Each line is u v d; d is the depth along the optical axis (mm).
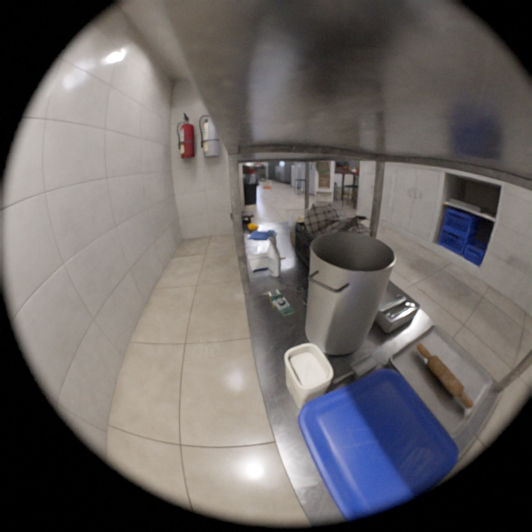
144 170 1007
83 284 370
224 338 751
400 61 67
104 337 405
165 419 294
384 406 213
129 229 822
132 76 513
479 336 490
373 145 491
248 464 209
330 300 430
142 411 279
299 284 910
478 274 967
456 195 1469
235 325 839
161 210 1358
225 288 1134
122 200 743
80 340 252
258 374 445
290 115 252
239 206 679
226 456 226
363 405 229
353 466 100
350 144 535
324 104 193
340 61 88
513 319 413
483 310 642
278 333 613
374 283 379
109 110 445
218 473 150
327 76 116
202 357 626
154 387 410
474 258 1044
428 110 133
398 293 730
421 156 508
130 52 355
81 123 276
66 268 283
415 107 139
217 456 217
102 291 492
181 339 699
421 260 1398
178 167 1633
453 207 1519
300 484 106
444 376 270
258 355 516
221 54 53
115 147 601
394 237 1953
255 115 244
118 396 279
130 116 671
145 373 456
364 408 221
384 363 442
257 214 2940
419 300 919
